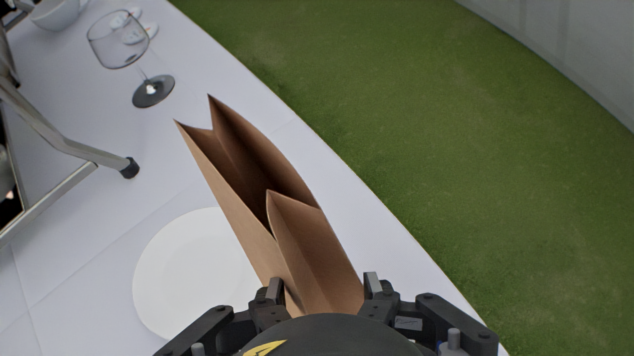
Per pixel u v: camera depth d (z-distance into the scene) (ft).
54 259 1.956
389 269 1.539
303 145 1.777
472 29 4.877
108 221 1.929
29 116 1.499
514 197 4.104
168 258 1.751
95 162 1.825
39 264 1.976
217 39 5.886
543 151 4.181
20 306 1.937
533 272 3.892
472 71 4.679
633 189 3.808
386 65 4.966
